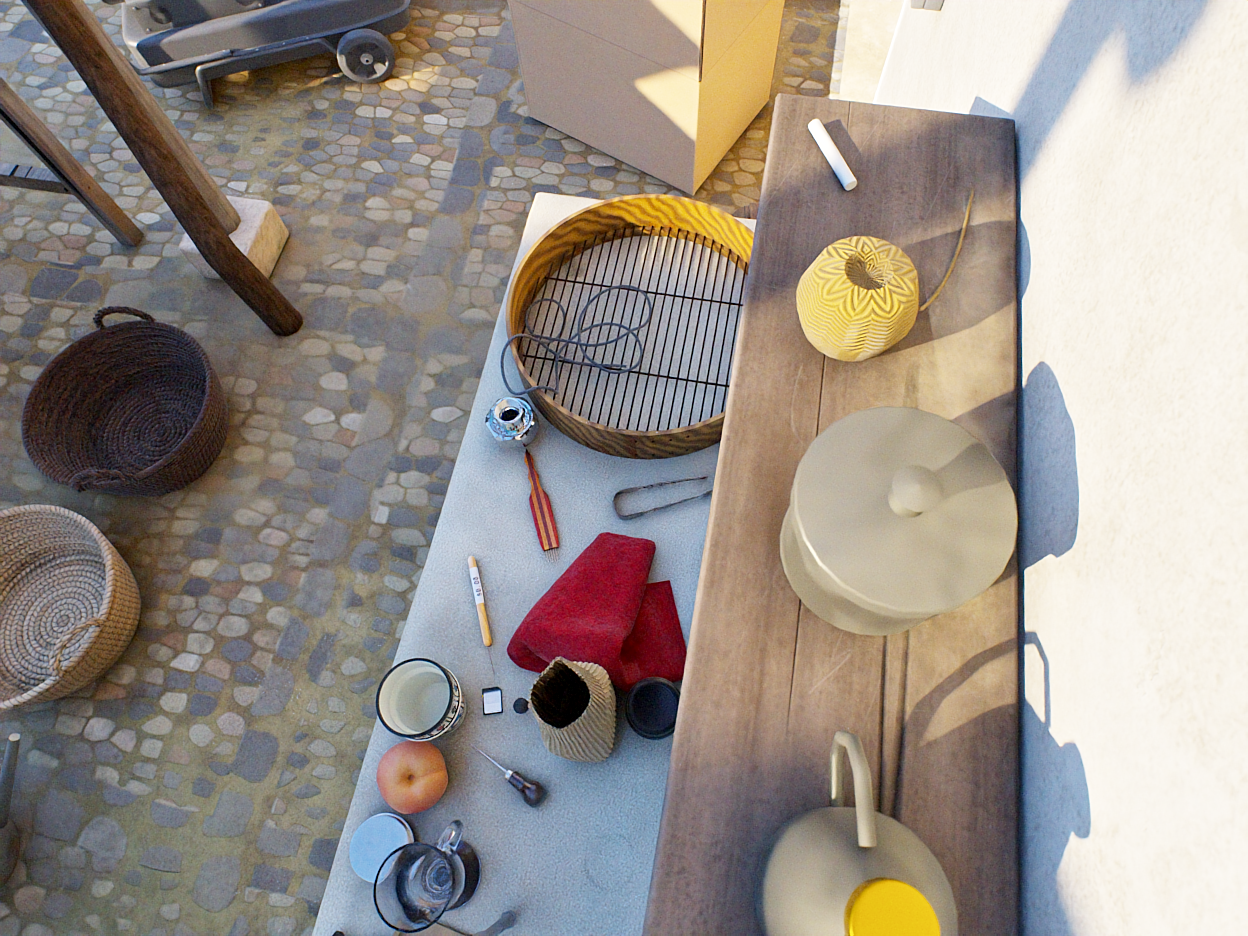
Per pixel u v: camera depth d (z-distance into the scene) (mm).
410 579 1857
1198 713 312
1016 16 712
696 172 2214
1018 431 551
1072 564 439
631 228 1233
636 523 1053
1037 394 528
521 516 1062
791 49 2521
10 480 1998
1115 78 485
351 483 1962
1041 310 544
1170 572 347
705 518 1052
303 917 1581
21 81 2586
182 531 1926
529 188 2326
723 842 442
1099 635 398
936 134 648
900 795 449
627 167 2345
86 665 1665
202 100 2520
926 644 483
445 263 2225
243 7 2273
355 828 914
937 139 645
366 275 2218
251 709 1749
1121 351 423
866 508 418
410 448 1995
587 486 1076
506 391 1141
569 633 931
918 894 329
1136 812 342
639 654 965
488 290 2183
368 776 936
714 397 1106
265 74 2558
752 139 2373
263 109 2494
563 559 1036
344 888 889
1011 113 682
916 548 409
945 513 416
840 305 510
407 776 872
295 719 1737
